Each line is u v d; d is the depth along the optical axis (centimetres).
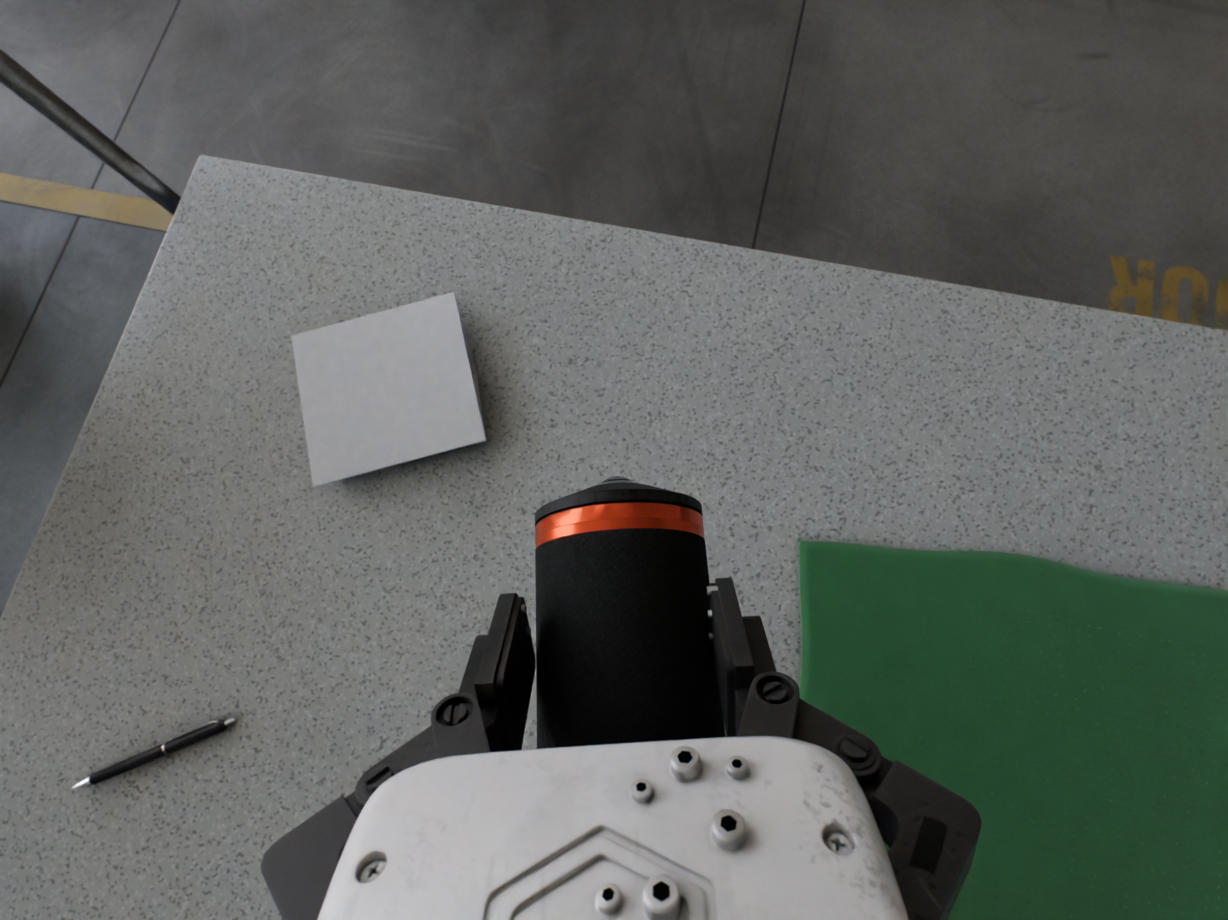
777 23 170.6
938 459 53.6
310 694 52.3
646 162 163.2
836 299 57.4
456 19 177.6
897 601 50.7
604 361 57.5
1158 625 49.1
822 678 49.7
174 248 63.1
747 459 54.6
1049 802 46.9
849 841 11.0
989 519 52.2
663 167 162.6
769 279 58.3
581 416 56.4
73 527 57.0
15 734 53.1
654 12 173.9
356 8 180.7
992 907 45.6
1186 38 161.7
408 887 10.7
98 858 50.4
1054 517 51.9
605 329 58.2
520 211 61.6
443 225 61.7
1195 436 52.7
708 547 53.1
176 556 55.8
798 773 12.0
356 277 61.0
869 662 49.8
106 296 164.1
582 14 175.3
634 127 165.9
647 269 59.3
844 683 49.5
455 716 15.9
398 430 54.9
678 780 12.0
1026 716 48.3
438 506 55.3
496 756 12.8
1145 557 50.7
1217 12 162.9
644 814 11.4
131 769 51.3
